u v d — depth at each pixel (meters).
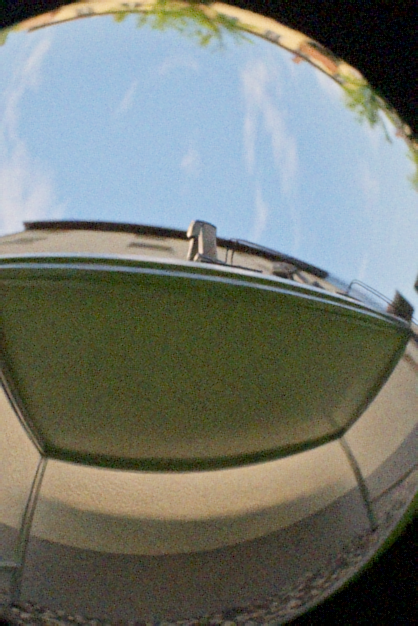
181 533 0.500
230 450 0.602
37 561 0.291
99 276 0.291
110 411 0.478
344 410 0.557
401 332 0.328
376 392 0.502
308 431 0.596
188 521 0.548
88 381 0.427
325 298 0.318
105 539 0.455
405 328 0.051
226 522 0.530
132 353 0.388
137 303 0.338
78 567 0.320
